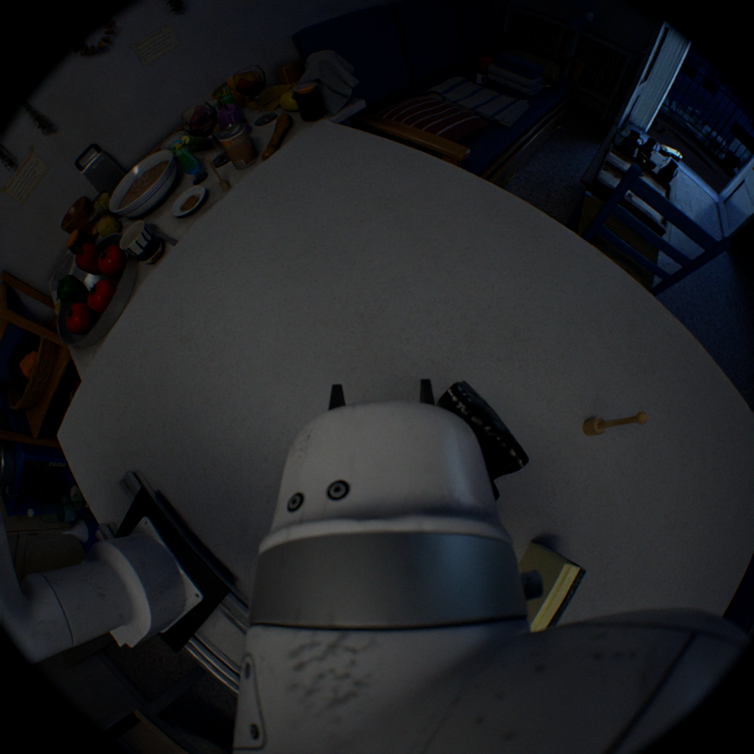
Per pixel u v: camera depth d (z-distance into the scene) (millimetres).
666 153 947
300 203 440
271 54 771
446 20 977
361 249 407
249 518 334
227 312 402
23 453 587
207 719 890
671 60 788
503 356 357
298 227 427
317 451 96
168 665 999
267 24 629
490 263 388
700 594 238
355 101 685
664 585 258
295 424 357
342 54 854
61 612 115
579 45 1216
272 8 570
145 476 355
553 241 391
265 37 680
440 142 880
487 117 1144
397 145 461
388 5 786
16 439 558
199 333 399
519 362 354
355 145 469
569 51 1313
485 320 370
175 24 394
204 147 667
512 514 314
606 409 331
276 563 60
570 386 342
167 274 435
